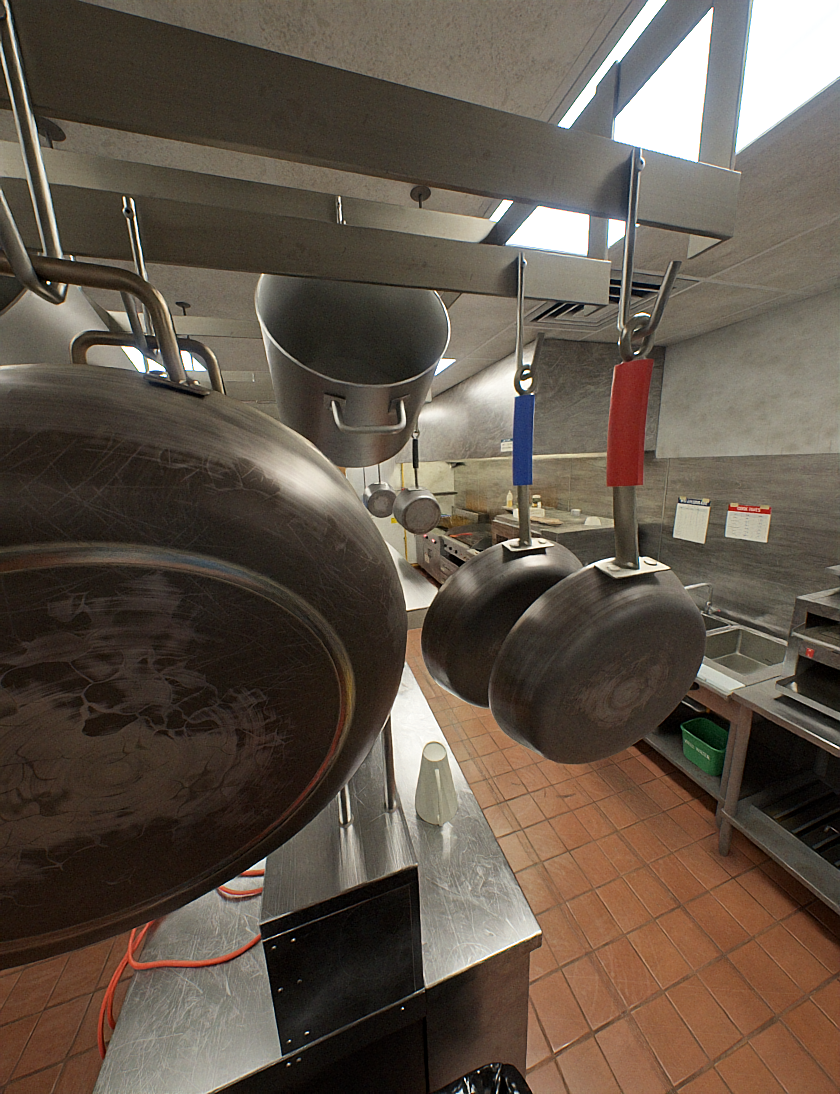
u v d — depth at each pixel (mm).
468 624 402
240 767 214
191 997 702
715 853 1678
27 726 153
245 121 197
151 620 160
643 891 1547
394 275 357
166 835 208
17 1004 1298
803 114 780
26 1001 1305
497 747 2357
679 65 672
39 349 359
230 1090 603
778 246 1289
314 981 616
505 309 1728
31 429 131
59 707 156
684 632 306
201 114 191
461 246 371
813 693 1434
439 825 984
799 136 836
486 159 236
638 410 275
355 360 716
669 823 1825
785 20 608
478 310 1725
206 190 516
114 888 206
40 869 181
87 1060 1166
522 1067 851
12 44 162
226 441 169
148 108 184
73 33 172
